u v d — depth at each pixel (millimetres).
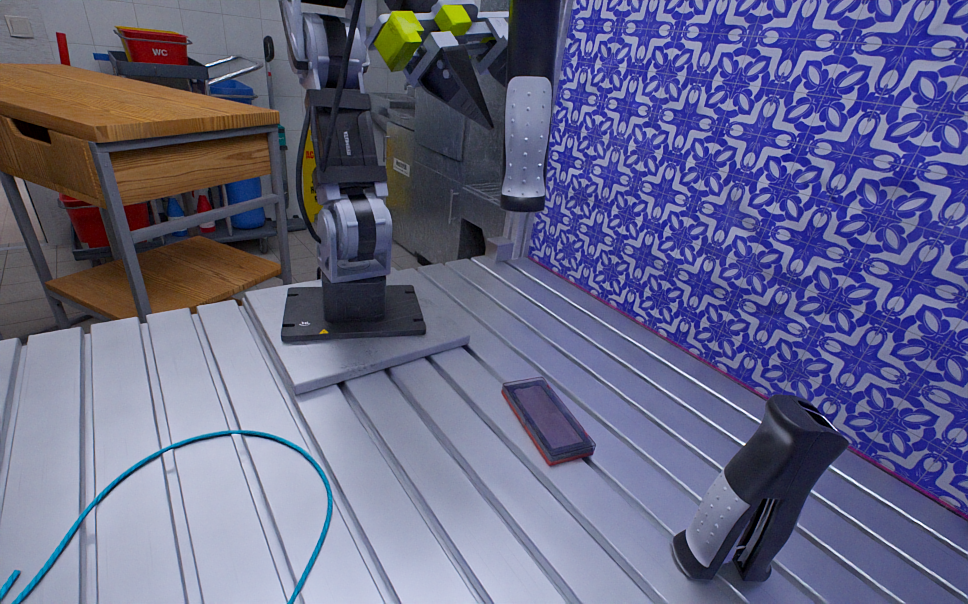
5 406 457
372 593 343
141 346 558
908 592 392
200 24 2511
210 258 1618
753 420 572
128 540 357
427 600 343
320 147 531
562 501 442
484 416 526
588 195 774
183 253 1628
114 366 523
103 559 343
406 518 399
